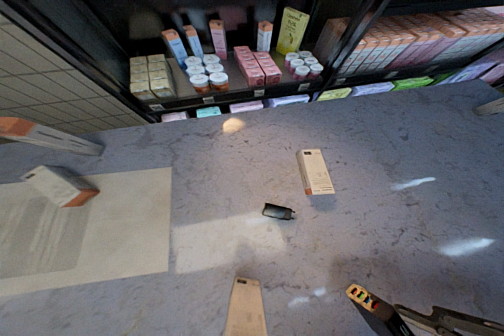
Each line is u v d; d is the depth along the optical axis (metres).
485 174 0.365
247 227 0.303
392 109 0.450
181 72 0.647
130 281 0.263
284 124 0.417
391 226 0.310
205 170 0.354
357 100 0.463
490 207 0.331
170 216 0.309
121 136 0.390
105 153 0.368
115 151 0.371
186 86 0.611
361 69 0.643
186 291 0.258
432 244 0.297
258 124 0.416
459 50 0.658
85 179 0.339
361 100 0.463
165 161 0.362
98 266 0.270
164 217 0.308
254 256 0.282
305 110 0.441
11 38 0.296
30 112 0.475
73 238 0.289
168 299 0.253
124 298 0.253
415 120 0.433
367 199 0.333
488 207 0.330
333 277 0.271
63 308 0.246
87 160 0.359
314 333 0.239
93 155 0.353
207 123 0.413
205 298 0.255
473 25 0.584
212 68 0.571
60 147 0.294
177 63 0.673
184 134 0.396
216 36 0.594
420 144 0.398
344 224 0.309
